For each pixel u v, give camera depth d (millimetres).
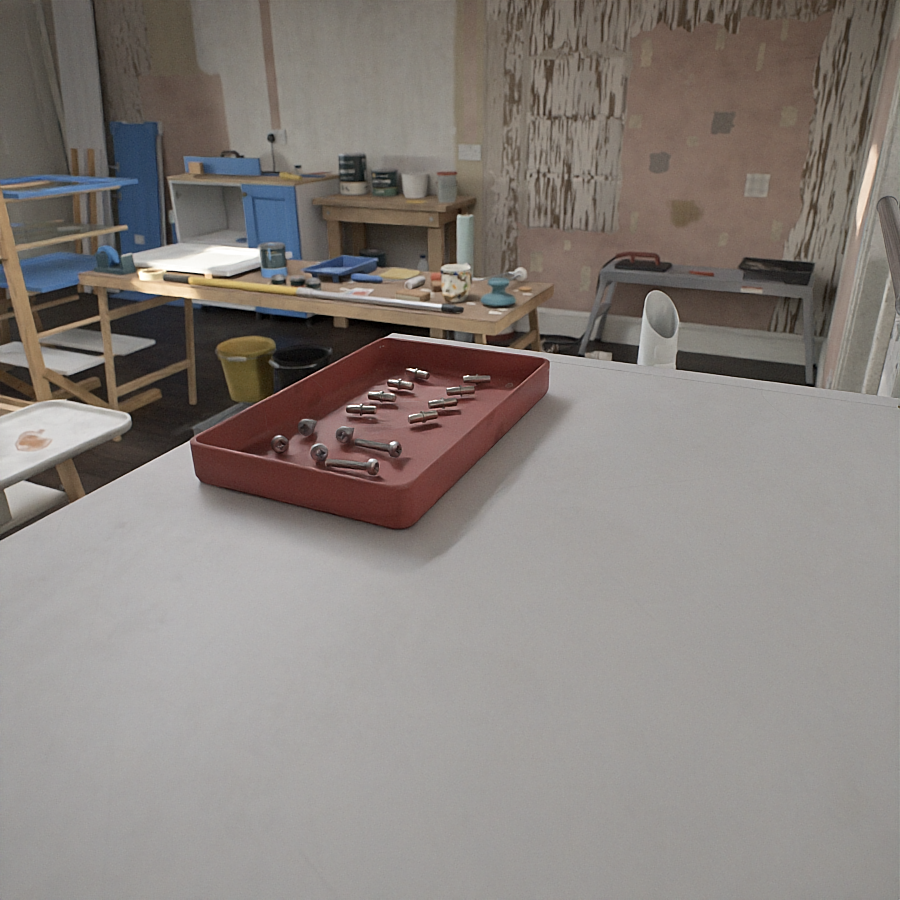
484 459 393
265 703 237
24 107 5597
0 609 282
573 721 229
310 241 4797
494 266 4789
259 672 250
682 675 246
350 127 4845
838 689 240
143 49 5281
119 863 188
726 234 4144
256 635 267
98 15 5332
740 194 4040
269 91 4991
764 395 471
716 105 3930
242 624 272
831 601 281
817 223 3939
